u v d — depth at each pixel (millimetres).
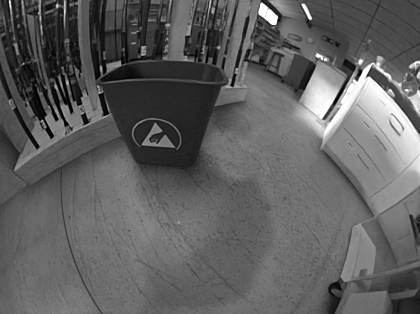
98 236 276
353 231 394
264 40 3772
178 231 381
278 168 661
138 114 310
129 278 223
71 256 172
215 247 366
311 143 950
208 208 459
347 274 202
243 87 992
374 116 416
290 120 1131
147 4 235
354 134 615
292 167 690
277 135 877
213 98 312
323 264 309
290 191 573
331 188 642
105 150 513
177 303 205
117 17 1140
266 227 438
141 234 340
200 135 412
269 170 639
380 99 325
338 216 497
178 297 222
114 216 347
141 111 304
